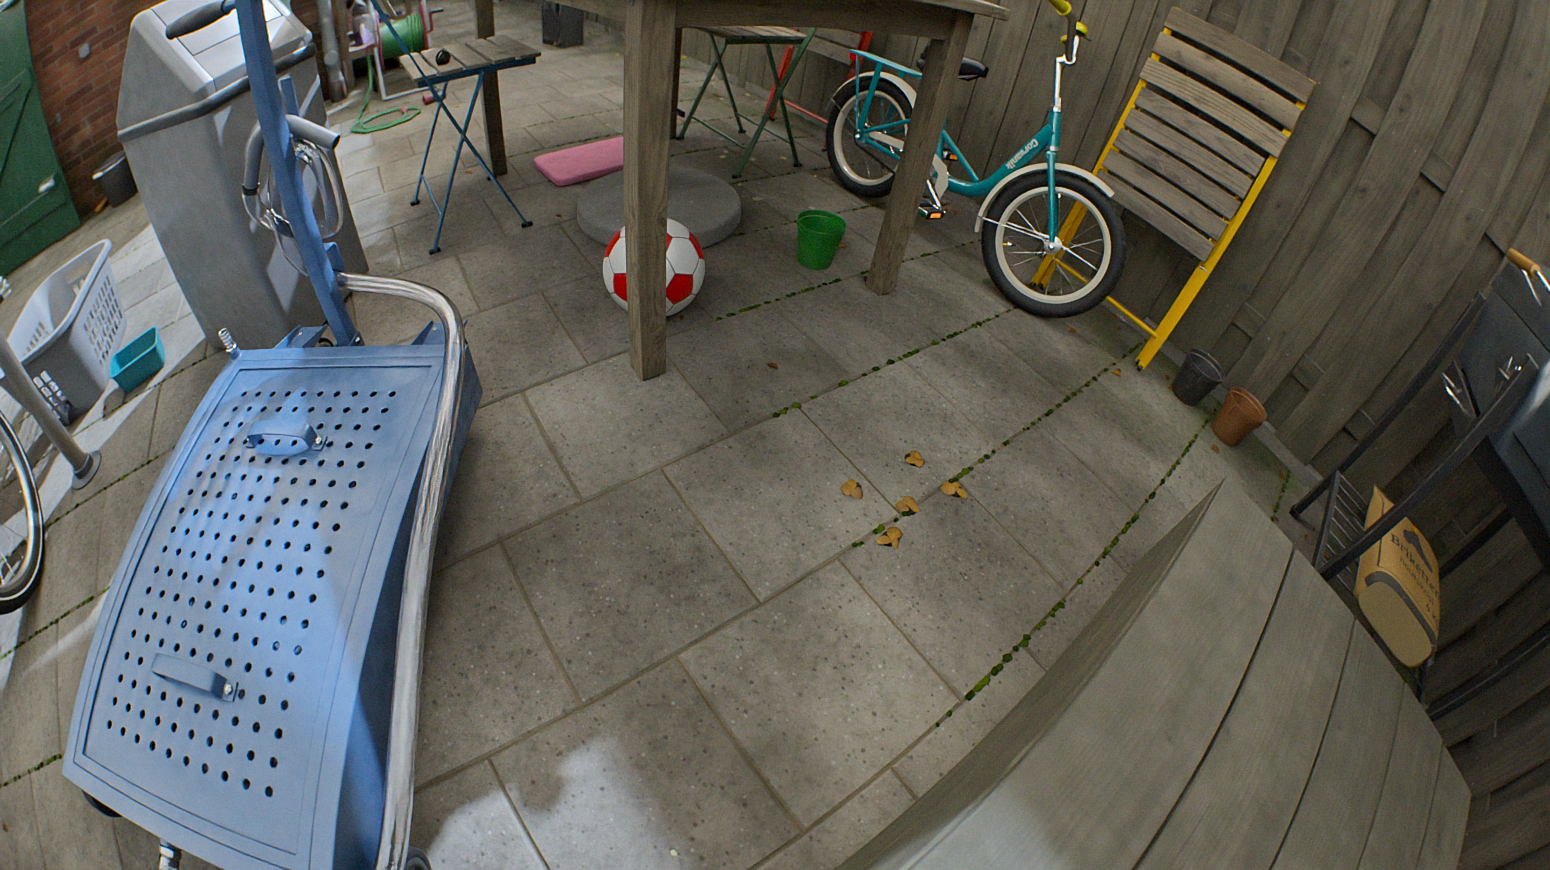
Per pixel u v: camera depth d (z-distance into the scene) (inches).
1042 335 55.28
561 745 25.47
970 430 44.35
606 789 24.43
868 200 70.01
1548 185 12.68
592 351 44.49
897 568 35.24
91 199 57.07
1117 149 48.84
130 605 17.23
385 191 60.26
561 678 27.85
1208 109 39.77
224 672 17.38
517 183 63.06
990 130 64.60
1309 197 37.52
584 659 28.75
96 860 10.47
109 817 13.02
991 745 24.68
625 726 26.74
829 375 46.19
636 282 36.32
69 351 26.23
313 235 26.41
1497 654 20.05
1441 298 27.85
